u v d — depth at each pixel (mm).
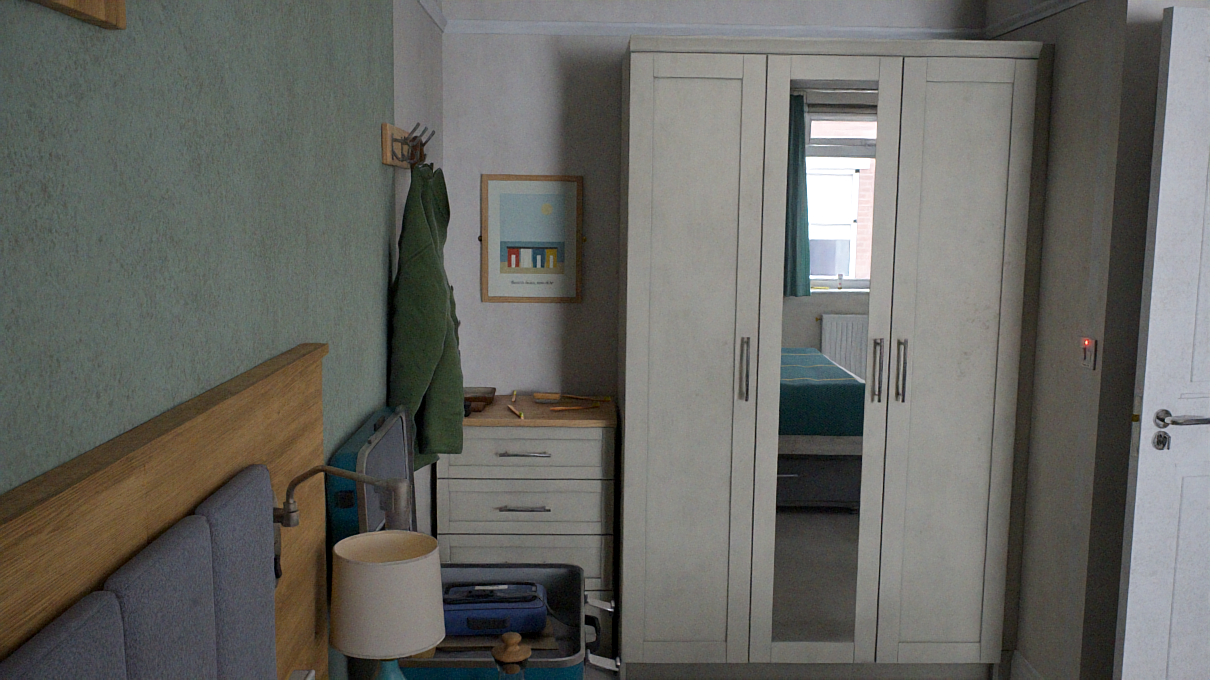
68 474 985
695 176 3313
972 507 3471
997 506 3464
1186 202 2734
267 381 1537
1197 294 2786
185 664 1121
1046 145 3340
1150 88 2897
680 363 3386
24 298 954
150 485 1149
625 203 3455
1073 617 3146
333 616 1822
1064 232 3228
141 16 1203
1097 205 3024
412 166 2962
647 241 3327
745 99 3279
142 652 1023
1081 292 3115
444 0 3815
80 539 987
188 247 1355
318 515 1901
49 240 998
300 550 1778
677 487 3437
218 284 1469
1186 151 2714
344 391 2272
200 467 1301
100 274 1106
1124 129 2909
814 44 3251
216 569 1249
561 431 3559
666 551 3463
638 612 3478
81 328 1064
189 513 1266
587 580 3626
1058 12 3277
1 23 912
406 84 3048
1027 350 3421
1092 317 3048
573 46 3846
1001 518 3470
